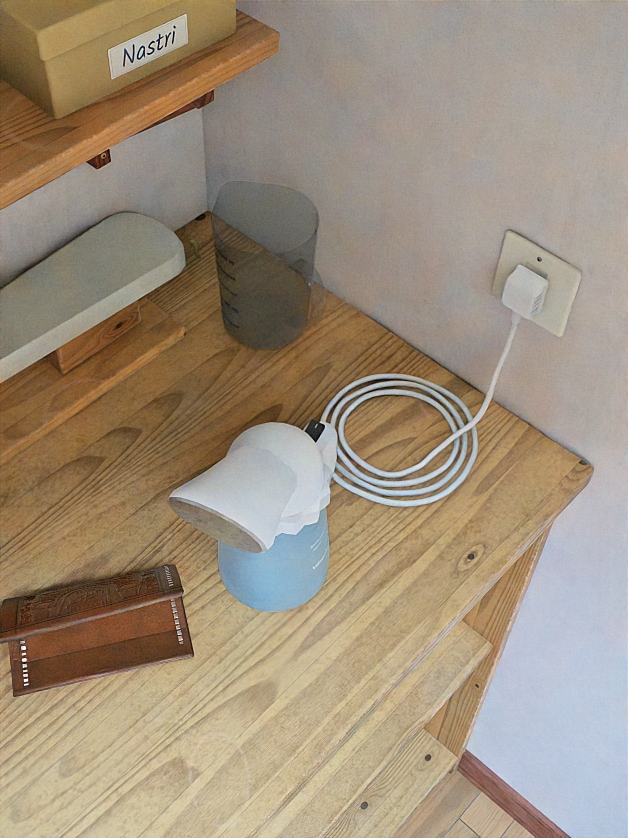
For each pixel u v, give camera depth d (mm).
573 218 912
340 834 1619
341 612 965
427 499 1040
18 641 933
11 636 869
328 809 1258
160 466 1062
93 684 914
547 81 848
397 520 1030
